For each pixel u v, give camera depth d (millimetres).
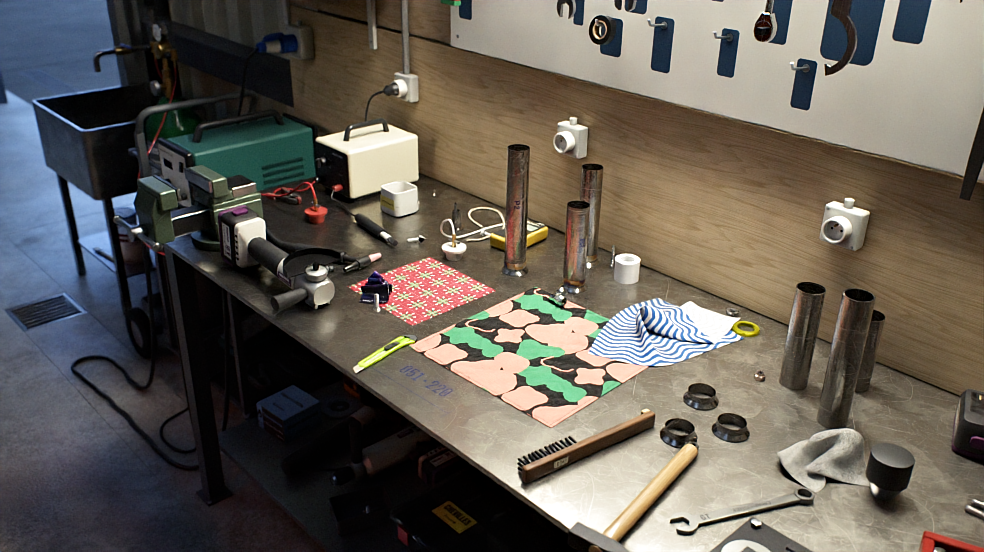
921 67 1518
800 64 1674
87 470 2829
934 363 1672
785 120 1730
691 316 1911
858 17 1570
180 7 3913
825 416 1556
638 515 1327
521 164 1963
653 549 1289
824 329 1822
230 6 3517
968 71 1466
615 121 2069
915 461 1483
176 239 2235
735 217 1902
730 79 1793
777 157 1787
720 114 1833
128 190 3525
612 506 1370
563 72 2119
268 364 3176
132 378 3301
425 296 1977
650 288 2031
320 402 2846
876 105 1592
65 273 4065
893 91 1563
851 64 1604
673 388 1665
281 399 2708
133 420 3068
